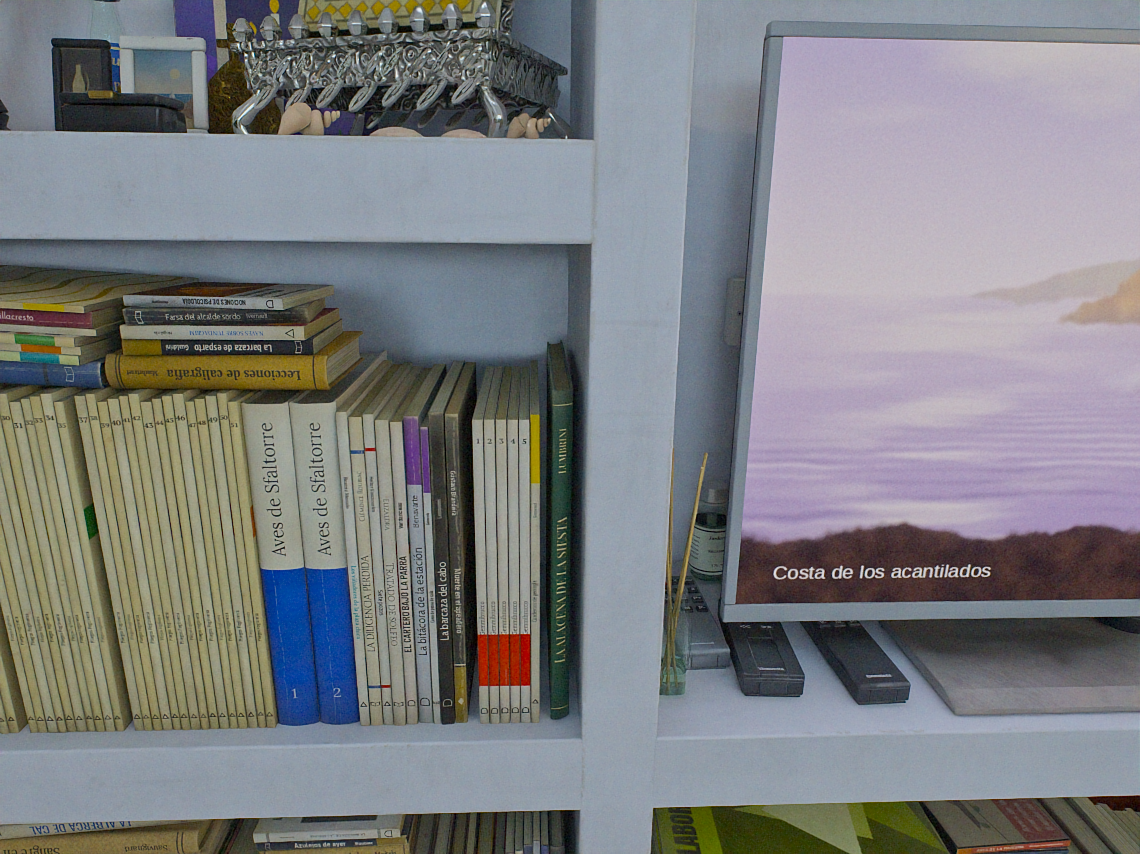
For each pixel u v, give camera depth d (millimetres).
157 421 548
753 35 764
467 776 624
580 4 608
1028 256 622
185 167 479
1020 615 719
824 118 584
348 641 612
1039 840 759
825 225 607
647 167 491
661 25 468
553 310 835
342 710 629
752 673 670
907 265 620
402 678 619
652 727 617
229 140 476
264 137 476
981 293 629
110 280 662
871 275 621
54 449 551
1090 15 773
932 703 669
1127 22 776
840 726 638
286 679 617
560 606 611
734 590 697
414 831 715
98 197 482
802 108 581
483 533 586
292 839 668
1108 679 684
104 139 473
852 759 636
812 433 658
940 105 585
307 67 549
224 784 615
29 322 535
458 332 837
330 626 605
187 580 586
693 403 873
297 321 554
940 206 607
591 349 525
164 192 483
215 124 689
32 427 546
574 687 685
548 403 687
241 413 556
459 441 570
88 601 587
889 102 583
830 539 689
